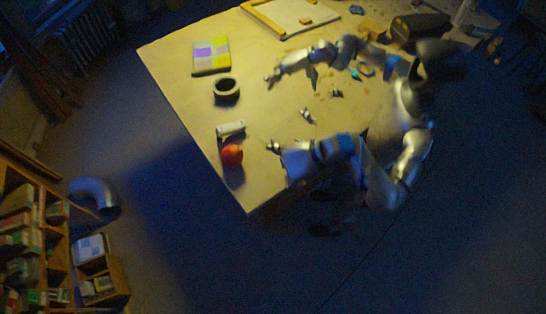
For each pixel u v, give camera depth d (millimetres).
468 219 1591
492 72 2431
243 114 958
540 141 1949
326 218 1629
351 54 686
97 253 1424
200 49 1130
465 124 2022
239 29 1228
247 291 1407
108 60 2417
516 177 1750
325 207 1665
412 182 549
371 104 989
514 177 1751
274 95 1005
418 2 1444
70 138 1929
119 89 2195
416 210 1642
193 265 1476
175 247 1527
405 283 1404
